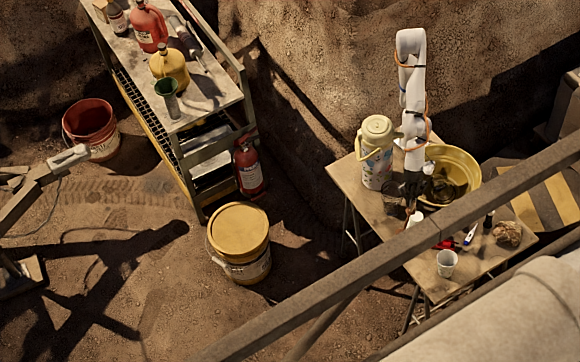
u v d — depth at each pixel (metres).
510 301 1.226
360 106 3.857
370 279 1.491
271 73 4.328
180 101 3.609
